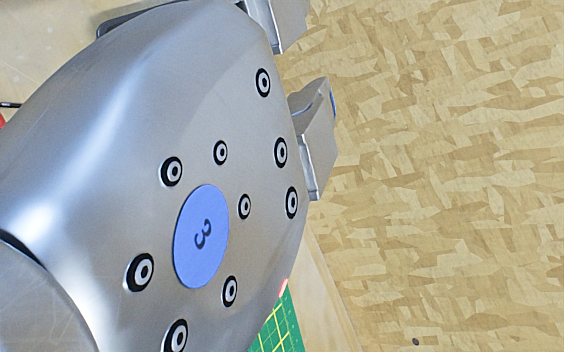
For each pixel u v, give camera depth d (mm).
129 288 83
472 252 507
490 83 460
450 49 469
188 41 113
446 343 544
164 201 92
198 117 105
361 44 507
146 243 87
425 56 481
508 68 451
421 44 479
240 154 117
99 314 79
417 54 484
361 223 556
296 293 531
